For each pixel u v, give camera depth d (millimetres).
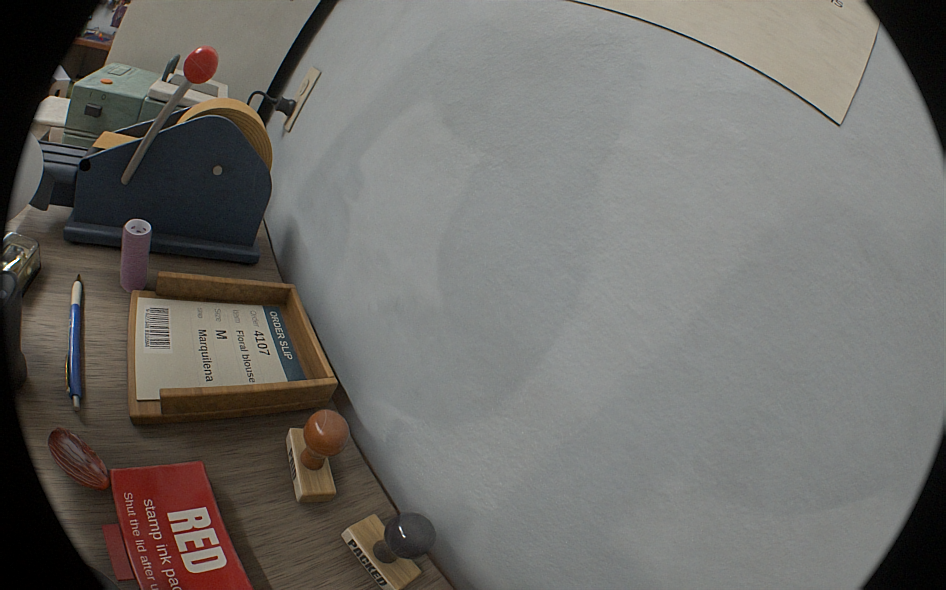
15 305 55
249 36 411
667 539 136
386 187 287
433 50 272
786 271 119
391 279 272
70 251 153
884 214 82
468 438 217
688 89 147
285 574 134
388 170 288
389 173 286
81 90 144
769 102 119
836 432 93
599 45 178
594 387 172
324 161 368
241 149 260
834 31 82
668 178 156
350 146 334
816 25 89
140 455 123
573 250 185
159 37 286
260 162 283
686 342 147
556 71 197
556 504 177
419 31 291
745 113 129
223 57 406
